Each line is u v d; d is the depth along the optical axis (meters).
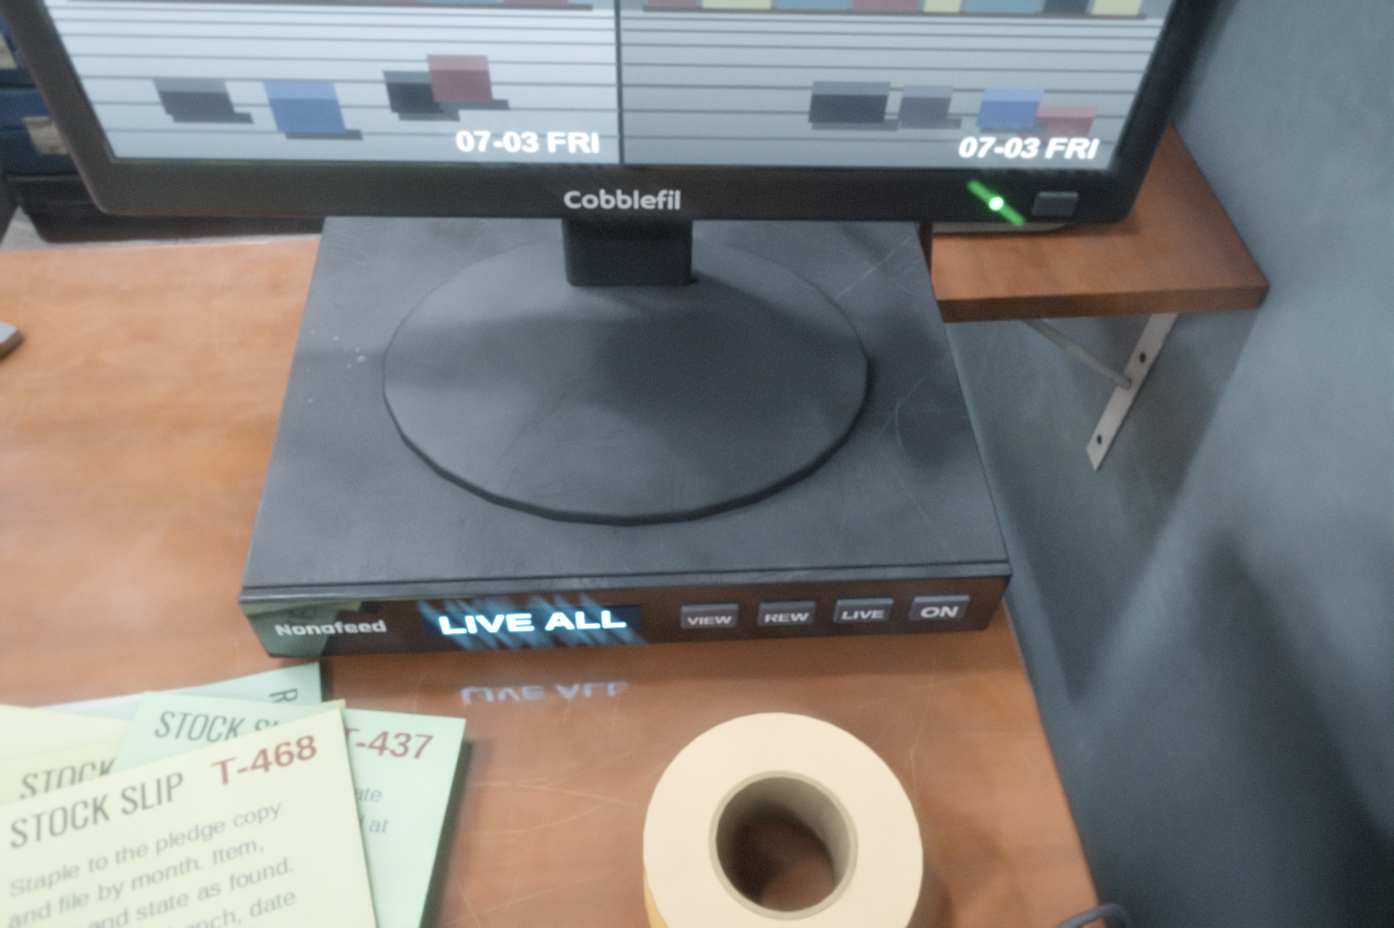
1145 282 0.686
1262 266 0.698
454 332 0.422
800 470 0.393
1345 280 0.621
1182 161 0.766
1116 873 0.955
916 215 0.373
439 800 0.355
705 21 0.315
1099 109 0.341
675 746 0.380
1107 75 0.332
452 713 0.384
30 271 0.515
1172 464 0.822
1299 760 0.688
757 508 0.388
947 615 0.390
